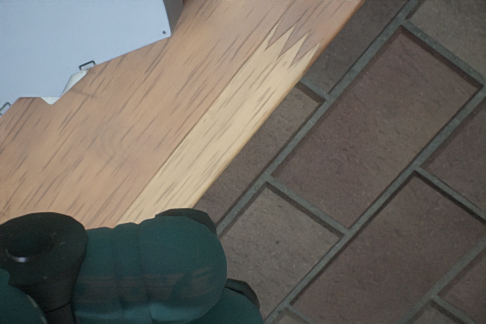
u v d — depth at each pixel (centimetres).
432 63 143.0
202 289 16.7
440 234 153.4
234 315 18.0
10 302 16.1
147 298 16.6
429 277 156.6
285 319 162.8
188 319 17.0
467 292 156.8
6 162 41.5
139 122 40.0
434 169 149.3
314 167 151.6
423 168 149.8
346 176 151.6
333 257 157.8
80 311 16.6
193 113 39.6
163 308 16.7
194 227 17.0
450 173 149.2
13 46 37.4
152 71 39.1
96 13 36.4
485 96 144.6
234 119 39.5
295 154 151.2
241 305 18.2
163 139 40.2
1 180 41.8
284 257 158.3
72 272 16.5
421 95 145.1
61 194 41.8
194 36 38.3
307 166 151.7
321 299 160.5
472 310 157.9
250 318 18.1
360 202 153.0
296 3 37.3
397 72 144.2
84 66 37.3
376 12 141.1
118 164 40.9
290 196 154.8
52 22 36.8
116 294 16.6
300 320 163.0
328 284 159.3
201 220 17.4
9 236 17.0
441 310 158.9
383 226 154.1
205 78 38.9
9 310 16.1
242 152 152.1
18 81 37.9
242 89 38.9
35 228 17.1
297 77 38.5
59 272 16.3
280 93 38.8
